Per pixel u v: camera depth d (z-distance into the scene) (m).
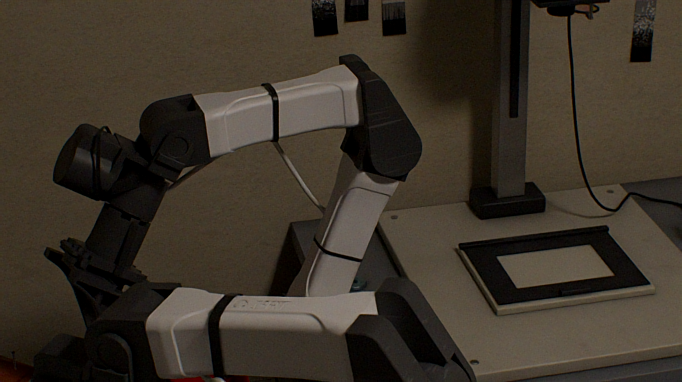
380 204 1.606
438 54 2.366
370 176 1.580
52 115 2.272
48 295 2.407
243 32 2.280
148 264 2.421
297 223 2.433
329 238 1.612
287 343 1.057
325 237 1.619
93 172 1.478
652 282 2.159
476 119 2.432
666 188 2.518
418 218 2.388
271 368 1.073
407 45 2.348
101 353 1.113
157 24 2.244
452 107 2.413
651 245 2.271
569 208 2.405
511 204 2.372
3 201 2.317
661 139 2.526
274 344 1.062
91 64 2.249
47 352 1.169
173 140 1.480
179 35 2.259
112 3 2.214
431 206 2.428
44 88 2.250
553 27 2.388
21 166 2.298
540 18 2.376
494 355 1.983
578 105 2.462
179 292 1.129
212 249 2.434
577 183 2.528
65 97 2.264
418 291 1.071
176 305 1.107
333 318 1.038
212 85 2.307
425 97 2.395
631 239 2.293
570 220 2.363
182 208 2.390
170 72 2.283
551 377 1.965
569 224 2.350
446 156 2.451
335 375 1.045
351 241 1.618
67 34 2.220
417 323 1.057
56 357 1.164
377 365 1.007
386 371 1.006
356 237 1.618
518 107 2.314
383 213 2.409
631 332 2.026
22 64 2.225
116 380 1.111
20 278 2.383
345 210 1.598
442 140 2.436
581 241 2.260
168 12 2.239
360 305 1.050
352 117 1.543
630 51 2.438
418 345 1.065
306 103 1.528
